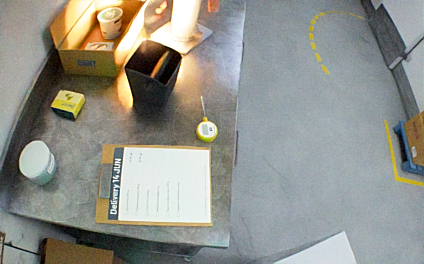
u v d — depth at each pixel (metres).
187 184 0.765
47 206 0.636
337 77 2.414
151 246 1.309
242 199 1.767
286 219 1.800
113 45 0.806
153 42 0.724
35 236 0.814
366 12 3.233
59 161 0.685
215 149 0.827
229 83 0.924
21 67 0.545
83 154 0.714
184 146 0.801
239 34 1.028
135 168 0.740
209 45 0.966
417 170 2.170
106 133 0.753
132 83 0.723
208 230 0.744
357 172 2.087
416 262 1.979
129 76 0.692
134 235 0.686
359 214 1.965
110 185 0.694
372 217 1.990
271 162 1.909
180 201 0.745
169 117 0.823
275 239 1.736
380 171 2.165
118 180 0.716
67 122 0.728
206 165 0.798
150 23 0.940
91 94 0.779
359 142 2.201
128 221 0.690
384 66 2.767
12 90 0.533
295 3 2.741
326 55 2.494
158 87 0.722
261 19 2.444
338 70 2.458
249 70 2.145
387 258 1.911
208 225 0.744
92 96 0.778
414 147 2.125
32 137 0.677
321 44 2.543
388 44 2.711
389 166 2.217
